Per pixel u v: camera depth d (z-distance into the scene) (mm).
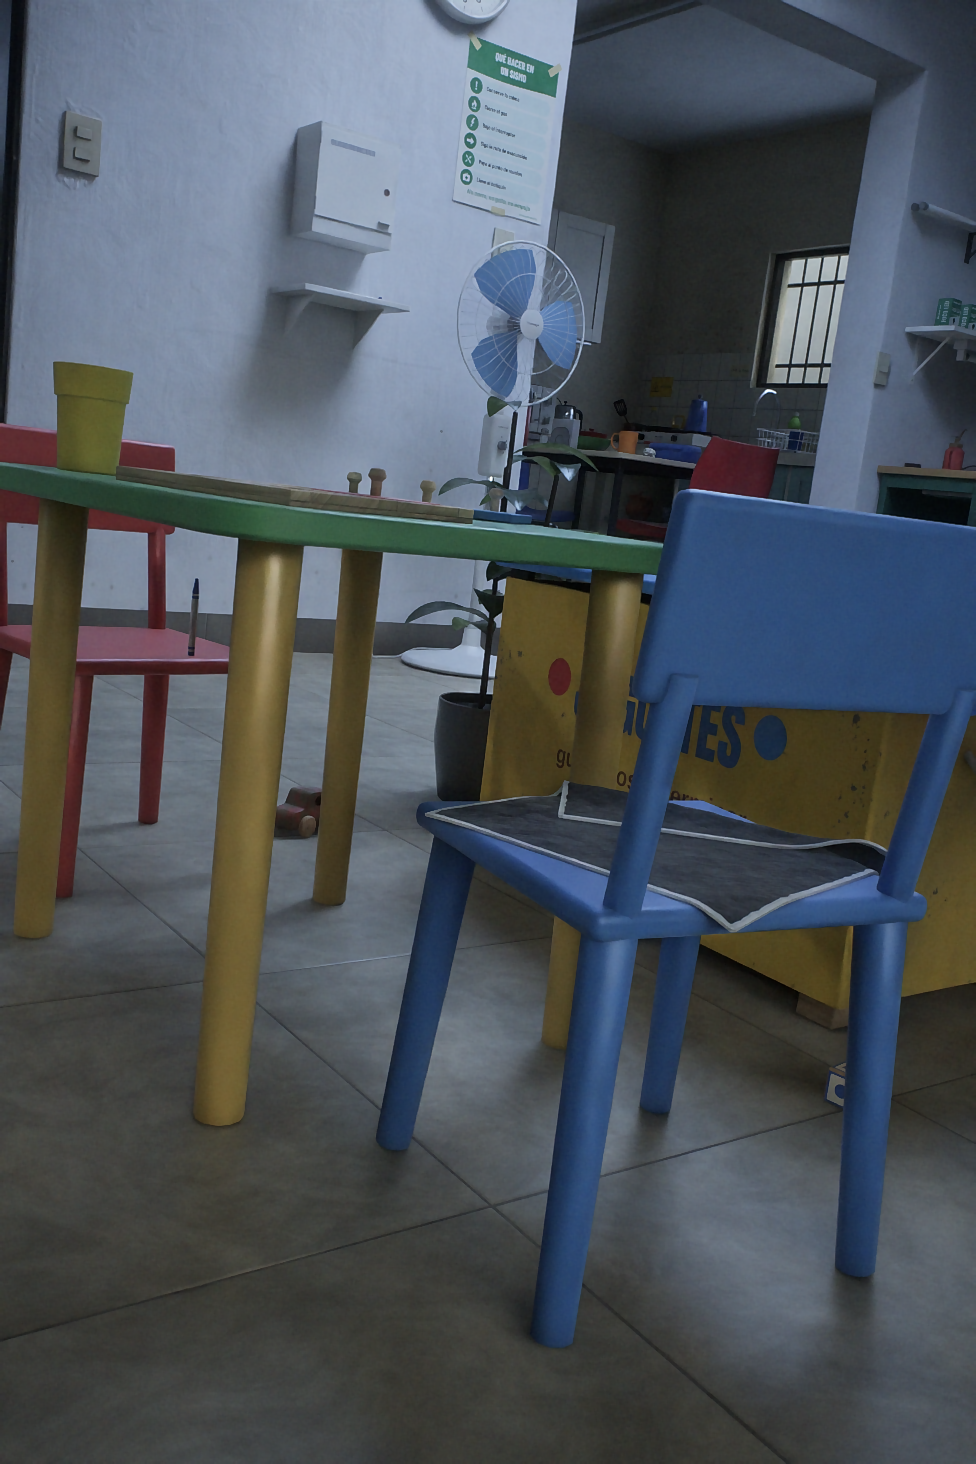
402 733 2725
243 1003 1003
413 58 3574
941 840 1381
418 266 3720
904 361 4999
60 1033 1145
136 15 3140
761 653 743
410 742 2640
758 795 1424
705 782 1488
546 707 1723
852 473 5014
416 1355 777
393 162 3461
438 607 2094
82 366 1228
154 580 1754
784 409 7358
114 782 2035
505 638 1794
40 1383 716
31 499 1626
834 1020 1366
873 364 4931
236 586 956
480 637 3834
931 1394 799
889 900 865
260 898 994
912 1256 952
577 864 848
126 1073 1086
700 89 6784
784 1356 818
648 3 5715
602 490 7786
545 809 984
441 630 4035
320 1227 897
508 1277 866
